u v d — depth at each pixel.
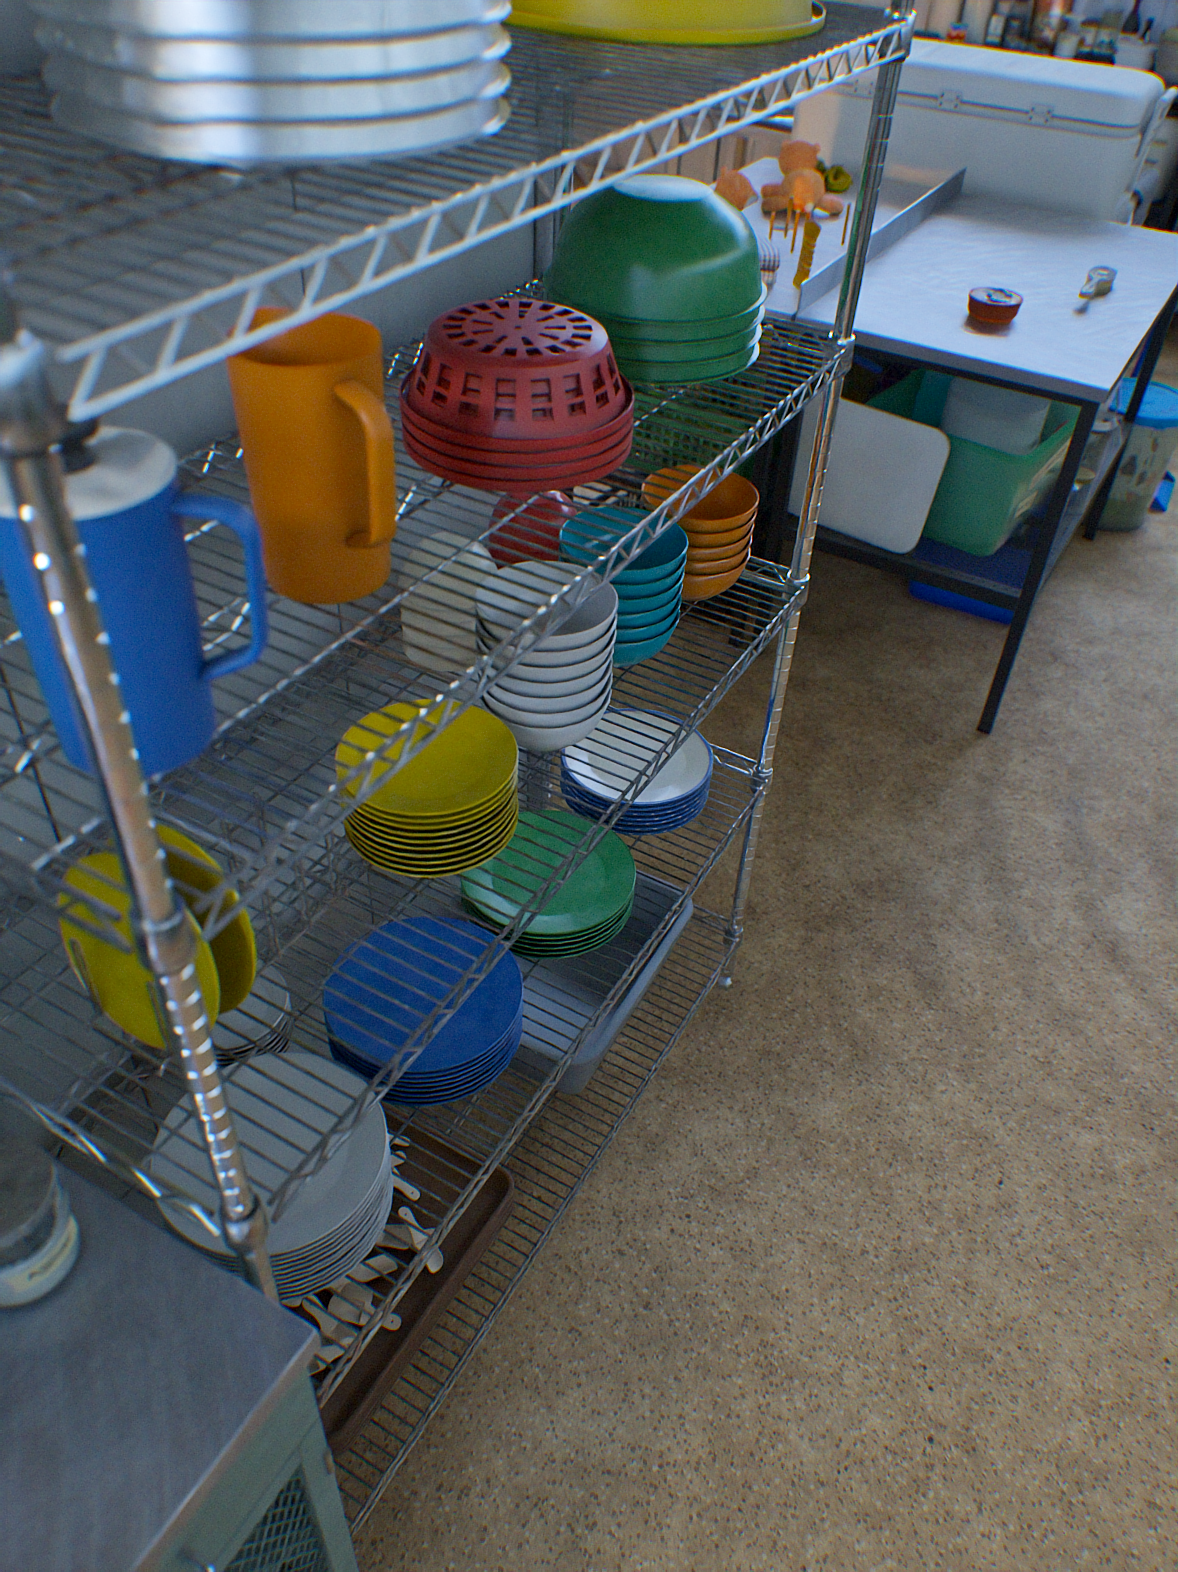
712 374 1.409
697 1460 1.708
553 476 1.171
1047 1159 2.103
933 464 2.781
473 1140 1.455
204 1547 0.951
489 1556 1.606
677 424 3.045
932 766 2.911
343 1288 1.651
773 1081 2.201
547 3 1.121
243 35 0.704
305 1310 1.629
